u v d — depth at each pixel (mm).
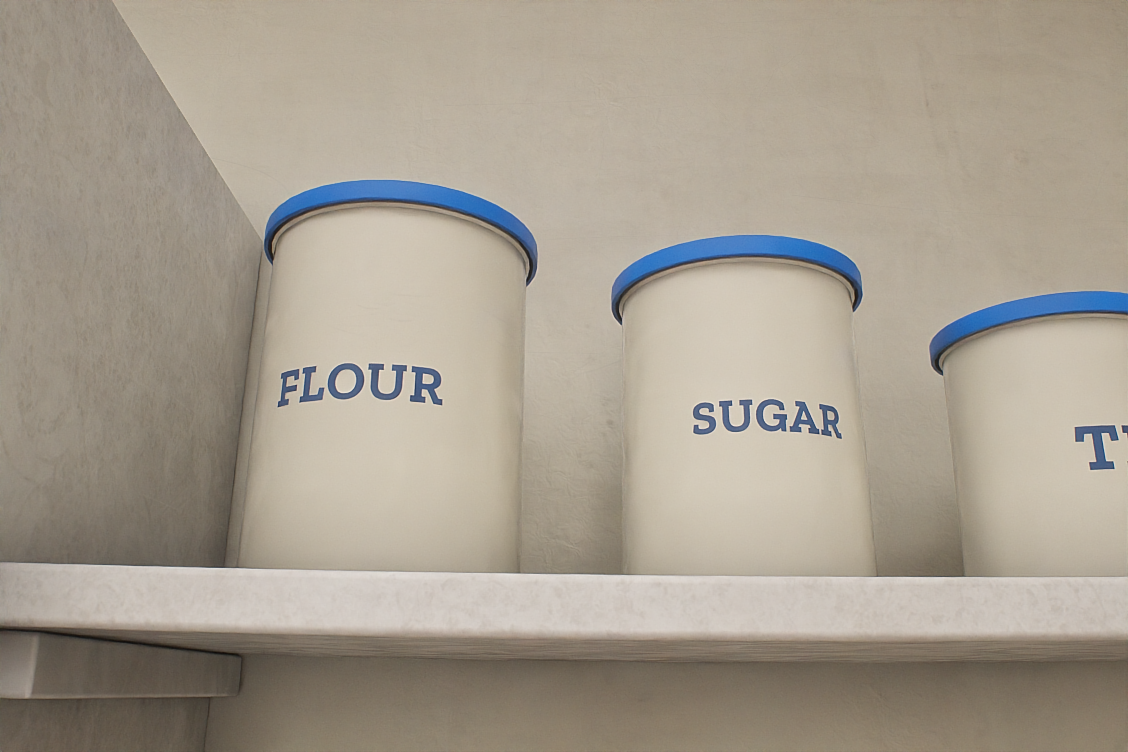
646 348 417
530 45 646
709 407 387
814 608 294
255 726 507
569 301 587
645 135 625
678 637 292
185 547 474
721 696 515
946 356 453
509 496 402
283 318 404
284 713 509
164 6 653
